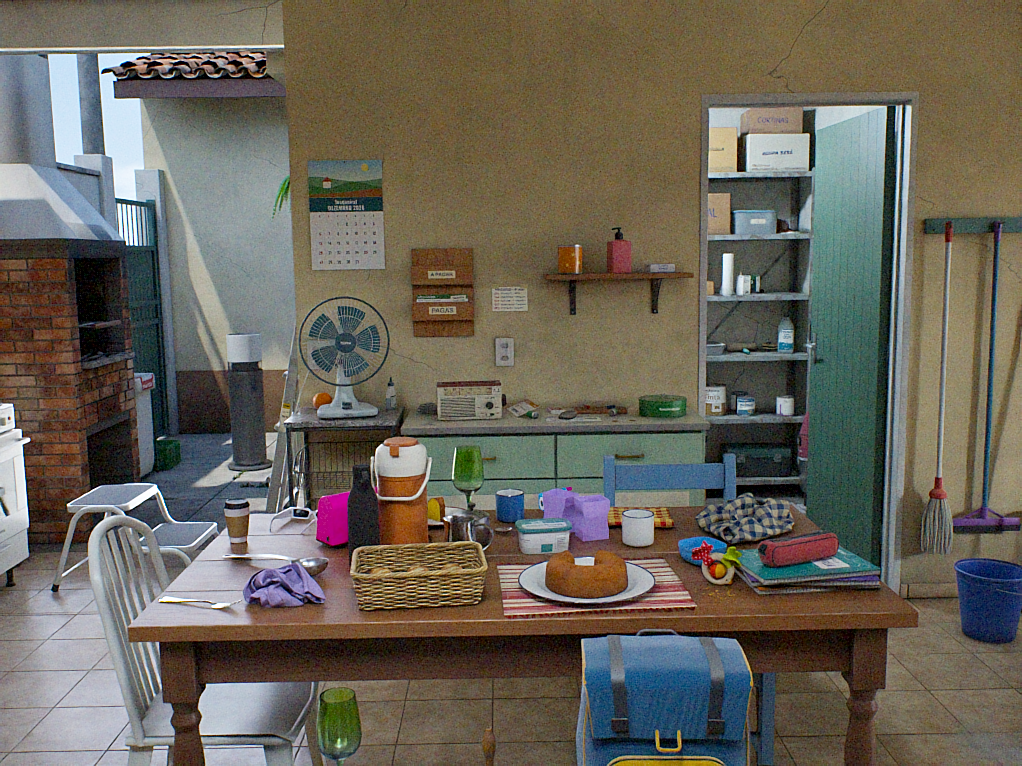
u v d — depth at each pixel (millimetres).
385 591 1985
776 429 6232
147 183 7971
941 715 3117
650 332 4001
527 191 3919
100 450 5829
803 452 5440
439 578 1992
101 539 2285
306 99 3861
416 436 3651
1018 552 4145
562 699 3269
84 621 4044
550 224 3938
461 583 2002
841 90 3882
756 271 6097
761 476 5925
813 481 4971
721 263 6087
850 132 4406
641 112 3884
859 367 4360
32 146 5189
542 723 3104
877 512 4256
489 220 3932
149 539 2501
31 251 4959
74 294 5066
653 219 3940
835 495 4677
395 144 3888
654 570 2216
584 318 3990
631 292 3978
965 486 4104
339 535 2420
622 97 3875
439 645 2002
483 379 4018
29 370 5042
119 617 2274
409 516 2299
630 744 1630
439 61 3848
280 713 2289
